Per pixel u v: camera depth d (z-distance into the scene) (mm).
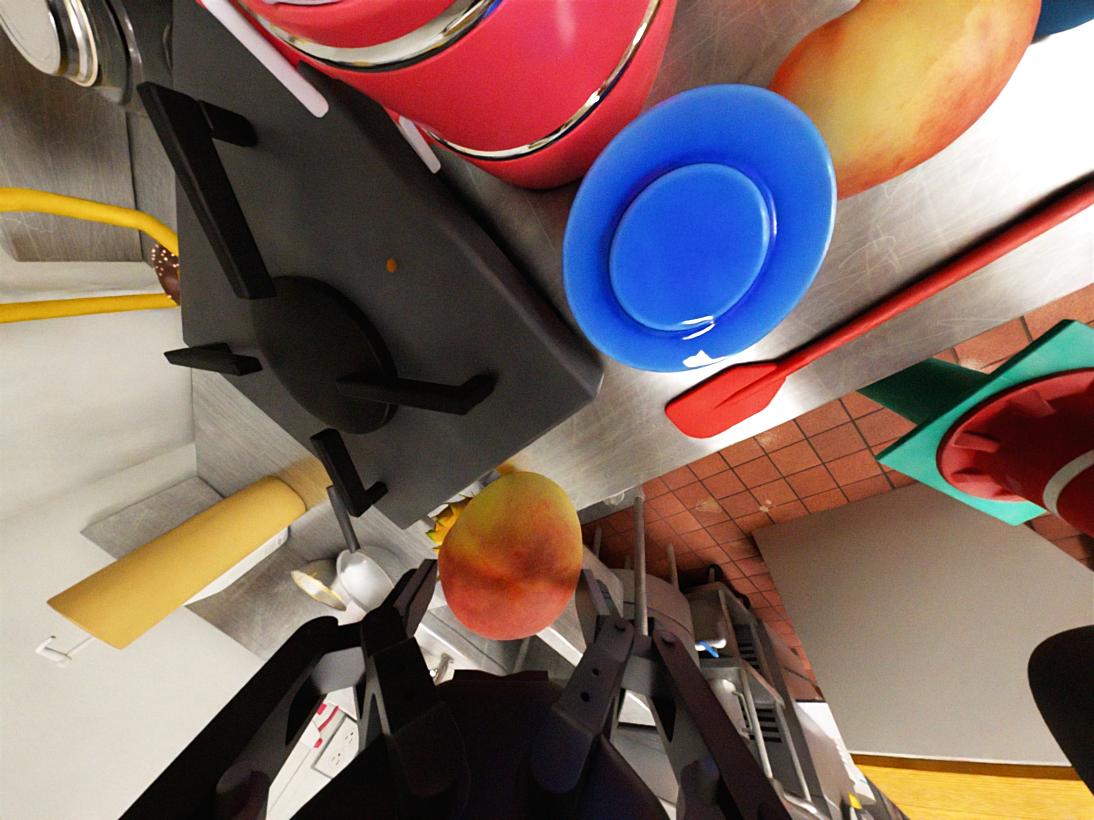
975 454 341
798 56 102
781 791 821
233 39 141
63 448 506
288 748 69
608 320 154
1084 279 141
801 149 102
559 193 195
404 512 332
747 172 109
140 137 272
